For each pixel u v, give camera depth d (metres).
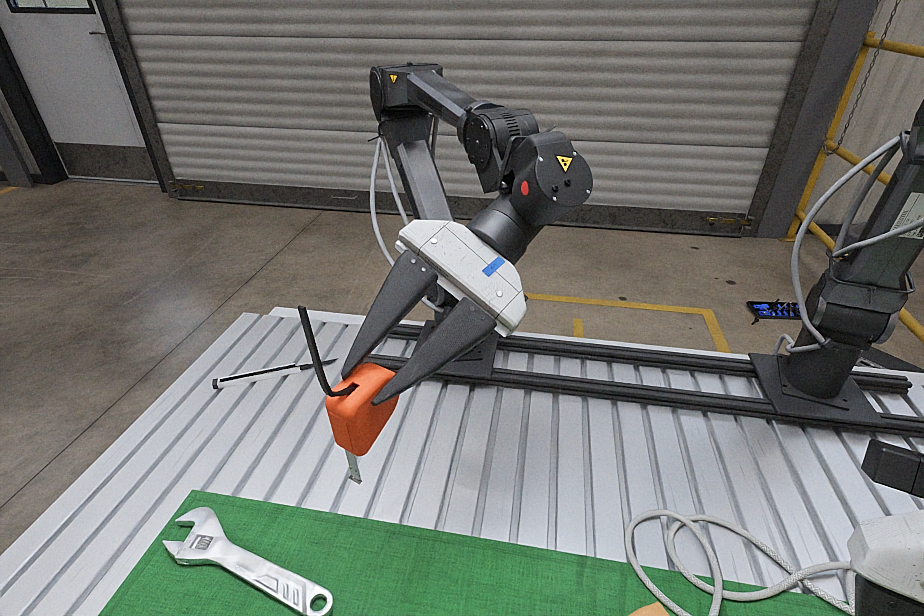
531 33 2.569
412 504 0.574
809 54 2.379
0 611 0.479
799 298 0.626
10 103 3.408
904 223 0.530
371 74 0.693
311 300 2.335
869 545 0.321
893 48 2.105
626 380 0.750
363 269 2.589
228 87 3.004
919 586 0.307
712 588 0.485
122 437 0.661
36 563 0.518
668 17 2.428
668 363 0.770
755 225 2.849
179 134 3.224
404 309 0.438
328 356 0.803
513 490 0.588
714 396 0.692
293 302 2.321
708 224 2.903
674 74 2.548
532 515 0.560
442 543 0.532
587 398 0.720
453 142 2.922
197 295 2.378
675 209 2.892
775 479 0.600
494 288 0.450
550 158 0.431
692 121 2.645
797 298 0.628
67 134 3.619
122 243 2.864
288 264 2.639
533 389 0.730
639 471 0.610
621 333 2.101
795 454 0.631
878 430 0.659
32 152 3.589
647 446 0.644
